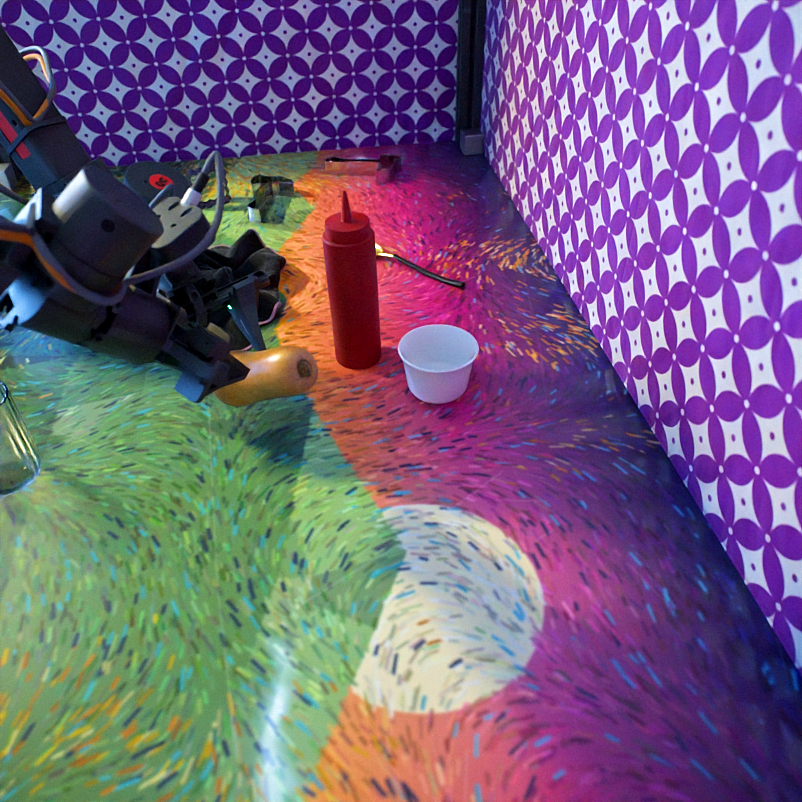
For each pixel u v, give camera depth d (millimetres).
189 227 521
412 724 505
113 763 490
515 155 1109
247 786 476
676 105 615
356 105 1298
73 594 597
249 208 1107
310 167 1281
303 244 1059
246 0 1167
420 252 1030
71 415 774
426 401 758
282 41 1214
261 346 716
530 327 877
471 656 544
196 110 1267
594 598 580
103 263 459
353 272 737
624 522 639
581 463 697
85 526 653
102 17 1156
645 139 678
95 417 770
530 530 635
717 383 597
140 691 530
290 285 970
